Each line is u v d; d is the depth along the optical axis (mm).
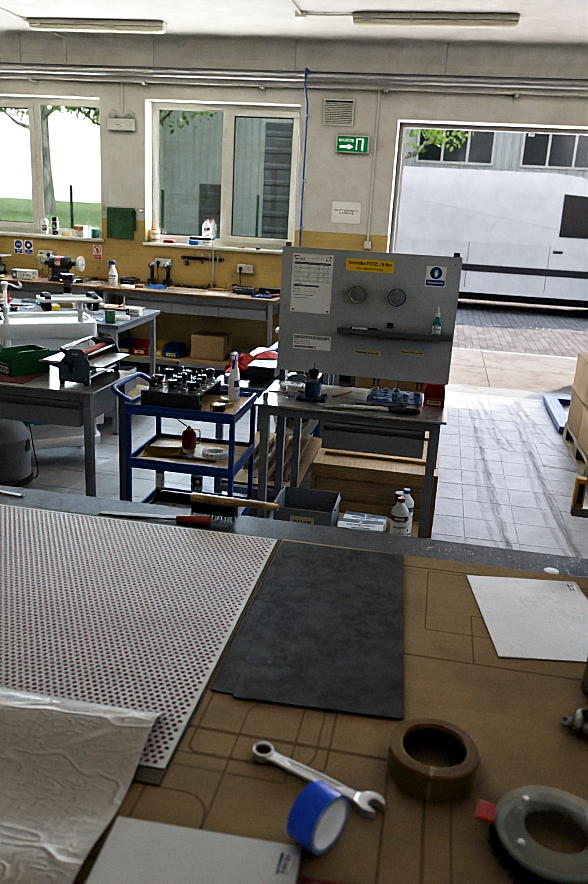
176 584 2020
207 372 4105
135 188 8129
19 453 4748
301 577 2089
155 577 2047
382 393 3874
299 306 4029
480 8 5753
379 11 6014
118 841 1208
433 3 5685
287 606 1937
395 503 4064
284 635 1808
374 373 4054
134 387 6718
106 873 1151
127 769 1352
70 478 5112
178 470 3895
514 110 7257
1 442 4656
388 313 3954
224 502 2445
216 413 3771
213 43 7541
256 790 1341
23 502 2528
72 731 1407
